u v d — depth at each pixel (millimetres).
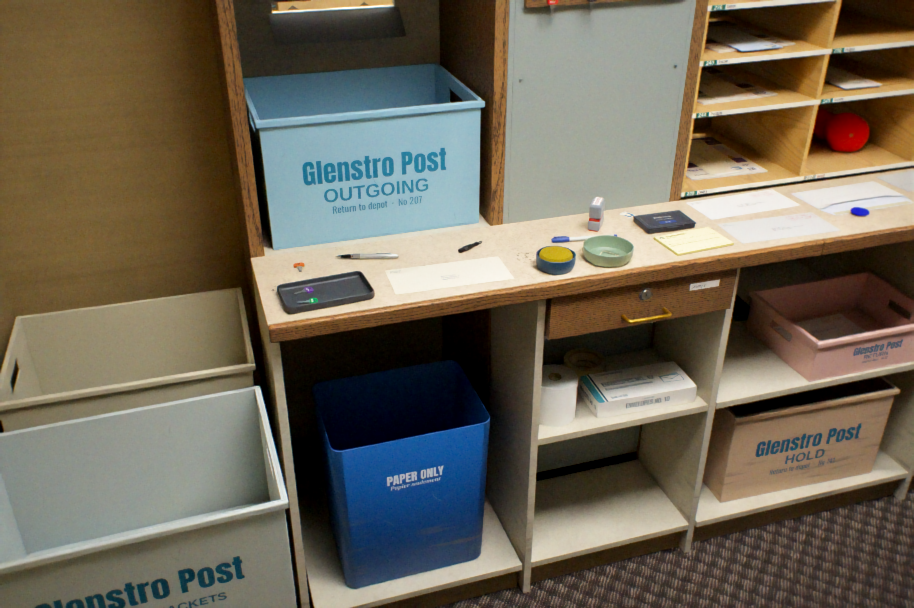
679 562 2244
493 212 1928
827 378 2141
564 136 1893
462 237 1889
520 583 2162
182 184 1971
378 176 1826
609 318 1800
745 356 2228
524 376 1895
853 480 2372
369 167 1810
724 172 2149
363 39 1977
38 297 1994
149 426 1616
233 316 2029
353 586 2033
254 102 1999
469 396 2051
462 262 1781
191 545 1367
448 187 1888
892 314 2318
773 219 1966
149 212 1978
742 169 2166
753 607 2120
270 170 1749
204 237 2045
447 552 2071
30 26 1734
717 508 2274
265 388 2063
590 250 1822
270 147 1727
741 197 2079
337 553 2136
